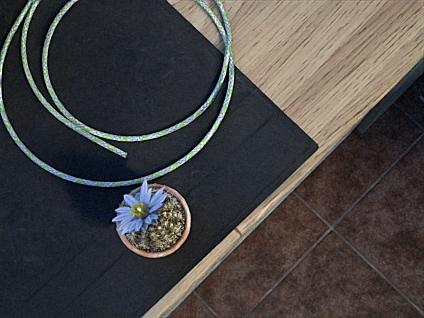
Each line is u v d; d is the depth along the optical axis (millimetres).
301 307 1418
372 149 1491
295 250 1445
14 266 556
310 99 584
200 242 556
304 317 1413
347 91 584
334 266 1435
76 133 581
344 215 1461
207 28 602
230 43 589
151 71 592
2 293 552
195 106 583
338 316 1411
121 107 585
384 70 587
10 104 589
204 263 554
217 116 581
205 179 568
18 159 578
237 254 1447
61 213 566
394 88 1108
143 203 472
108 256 556
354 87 585
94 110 586
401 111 1509
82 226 563
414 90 1519
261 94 584
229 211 561
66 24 605
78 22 605
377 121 1505
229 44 588
